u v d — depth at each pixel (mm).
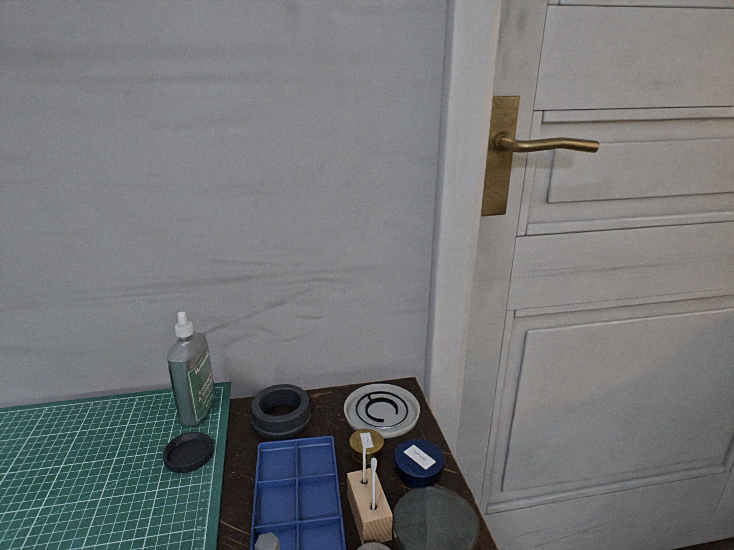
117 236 534
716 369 976
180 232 545
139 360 599
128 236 536
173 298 575
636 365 928
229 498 454
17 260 524
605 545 1138
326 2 482
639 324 887
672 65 692
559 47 651
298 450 506
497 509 1013
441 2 502
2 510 438
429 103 541
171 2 457
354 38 499
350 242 590
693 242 828
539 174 735
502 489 1000
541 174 736
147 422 544
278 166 537
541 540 1083
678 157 761
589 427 972
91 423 542
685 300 894
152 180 517
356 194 567
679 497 1118
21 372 576
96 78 470
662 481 1084
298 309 613
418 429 537
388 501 451
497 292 791
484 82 527
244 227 557
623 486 1064
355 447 488
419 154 562
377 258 605
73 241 527
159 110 492
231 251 565
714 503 1155
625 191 768
